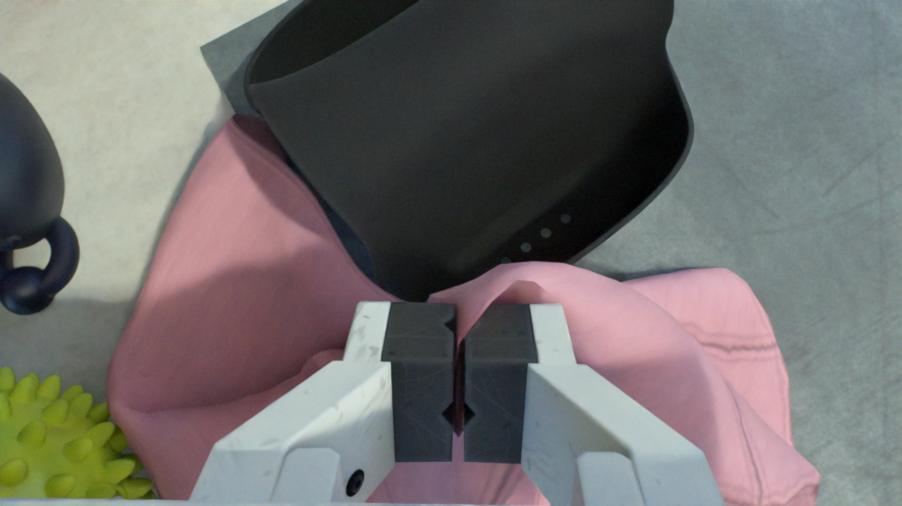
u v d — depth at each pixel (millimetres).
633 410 79
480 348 91
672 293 220
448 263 239
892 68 254
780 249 243
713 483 69
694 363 144
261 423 76
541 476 92
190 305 222
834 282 240
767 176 248
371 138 160
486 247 244
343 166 158
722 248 243
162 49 266
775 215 245
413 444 95
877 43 256
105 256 252
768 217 245
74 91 264
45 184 231
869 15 258
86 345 246
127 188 256
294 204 207
